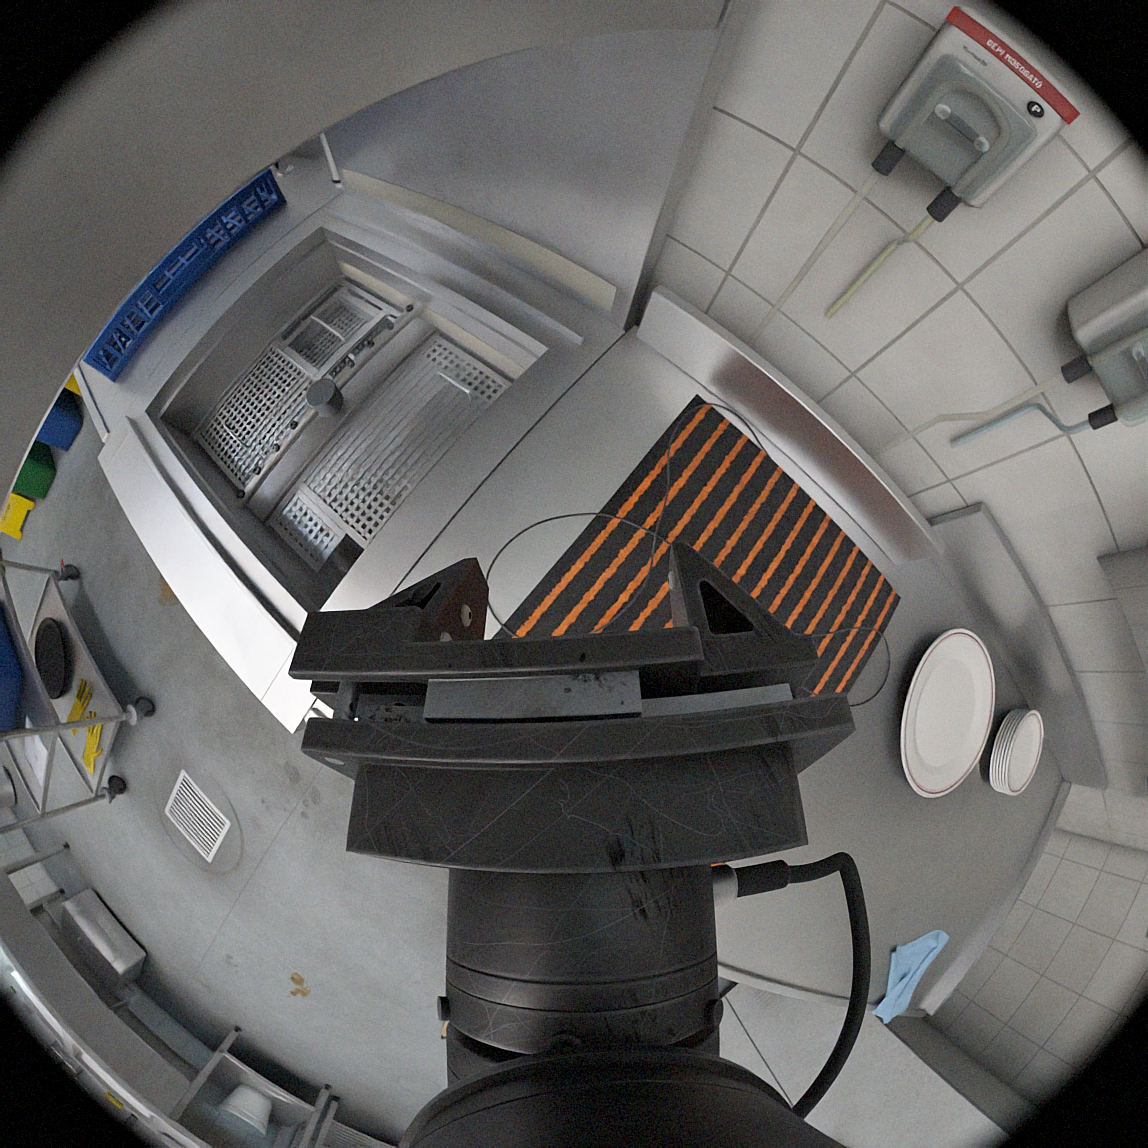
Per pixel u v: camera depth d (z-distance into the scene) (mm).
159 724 1160
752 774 65
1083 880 472
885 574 540
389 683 90
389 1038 1066
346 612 90
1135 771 309
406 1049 1063
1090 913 357
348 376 585
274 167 546
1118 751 353
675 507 514
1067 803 603
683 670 79
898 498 445
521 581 491
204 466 549
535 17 75
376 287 637
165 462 460
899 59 90
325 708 452
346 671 81
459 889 66
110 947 719
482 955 54
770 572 517
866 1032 591
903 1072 371
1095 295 112
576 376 528
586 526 505
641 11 90
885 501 464
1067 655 410
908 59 85
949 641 520
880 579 534
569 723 71
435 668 80
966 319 262
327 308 652
